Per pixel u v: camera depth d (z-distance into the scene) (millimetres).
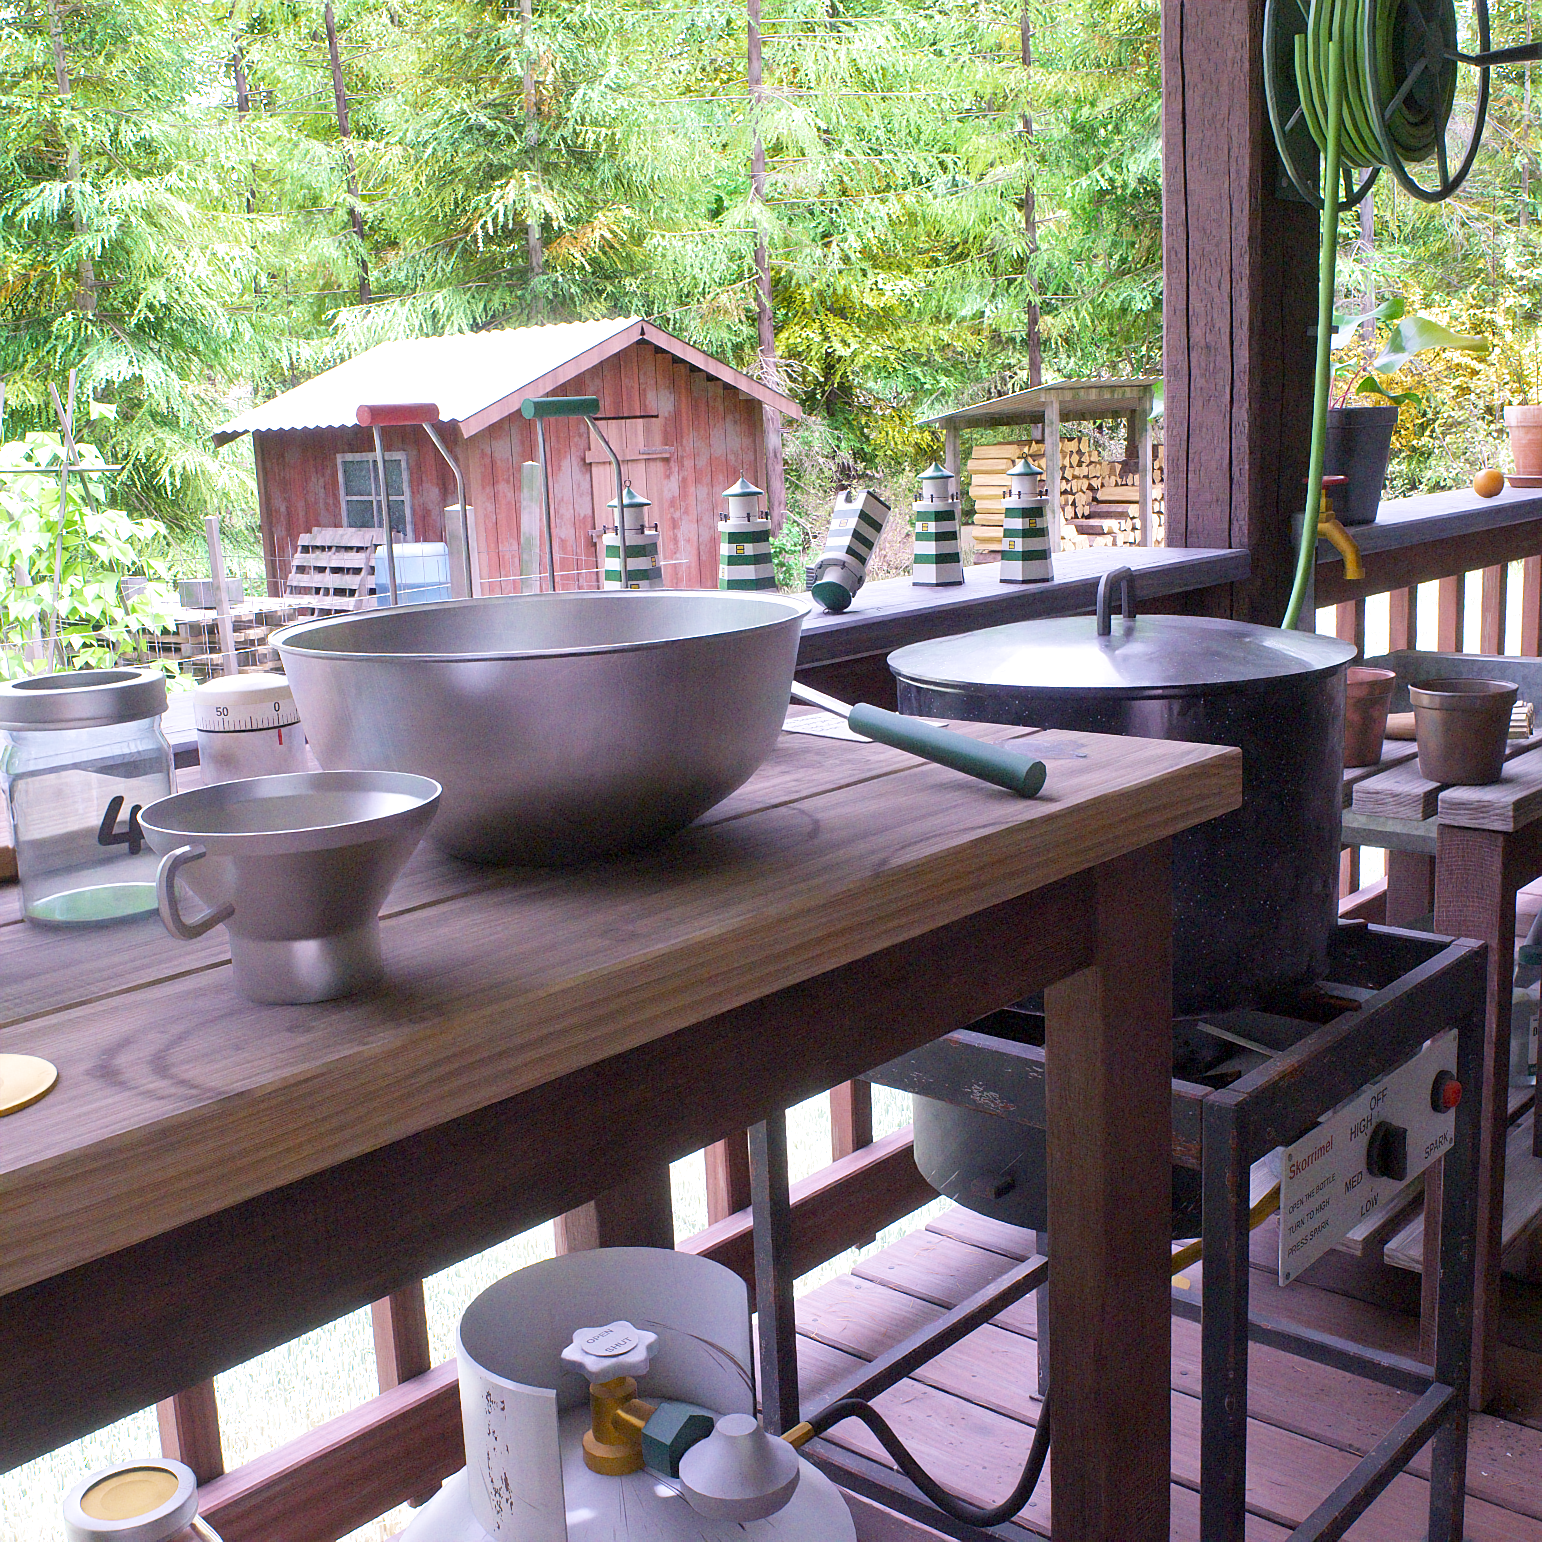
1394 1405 1804
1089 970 1015
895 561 21351
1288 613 2170
